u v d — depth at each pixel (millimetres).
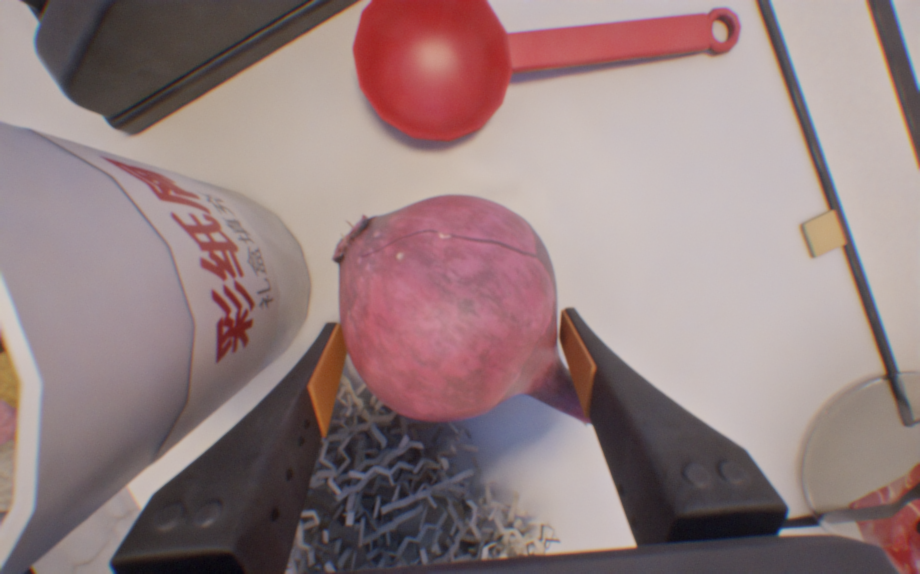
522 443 190
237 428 94
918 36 176
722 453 82
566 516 196
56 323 58
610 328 186
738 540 67
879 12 174
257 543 79
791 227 186
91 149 94
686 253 184
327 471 152
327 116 170
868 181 182
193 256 93
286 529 91
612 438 102
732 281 187
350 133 171
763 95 178
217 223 114
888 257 186
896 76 178
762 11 173
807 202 185
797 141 181
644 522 86
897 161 182
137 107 155
